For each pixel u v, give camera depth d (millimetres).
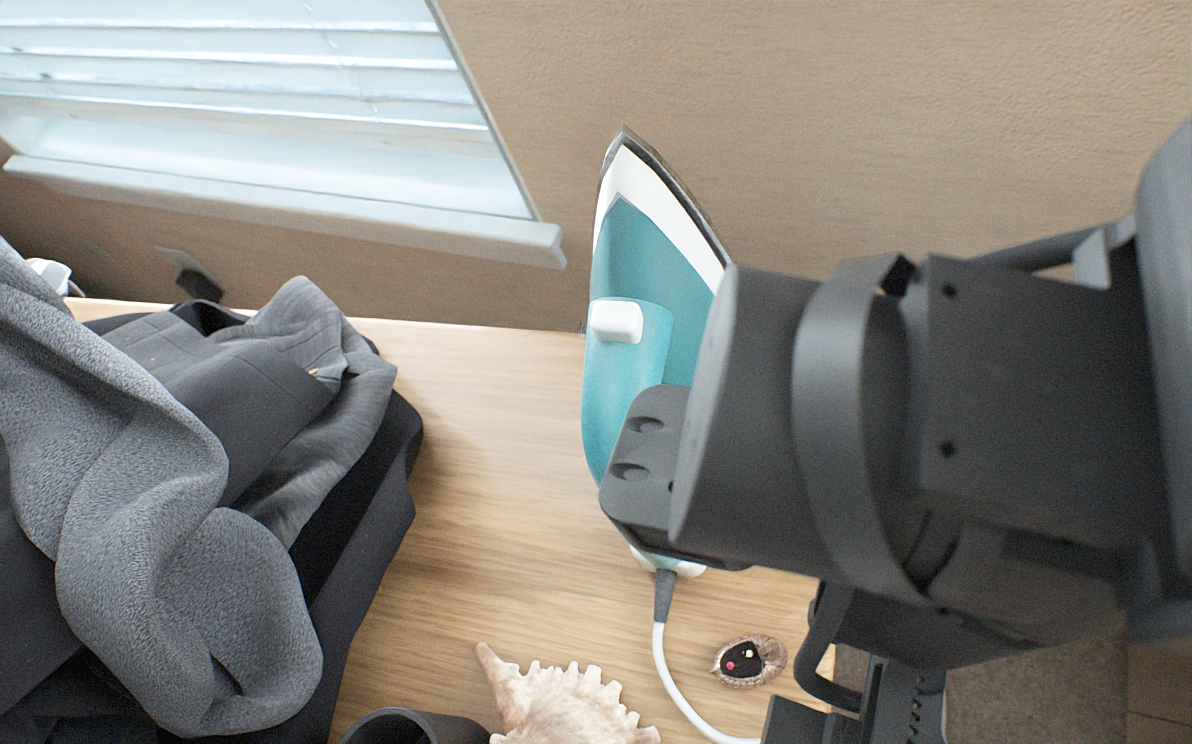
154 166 1044
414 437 546
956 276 132
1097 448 118
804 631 462
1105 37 426
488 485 565
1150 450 118
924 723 220
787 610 471
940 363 124
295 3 693
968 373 123
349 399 520
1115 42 427
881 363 132
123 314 740
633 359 333
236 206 973
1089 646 1035
